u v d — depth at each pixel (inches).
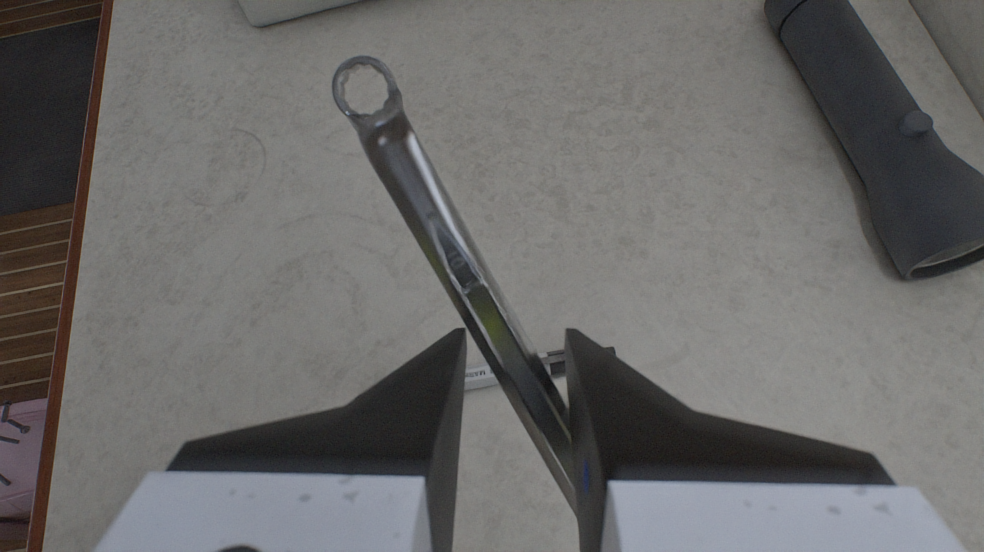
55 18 63.31
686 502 2.67
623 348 11.41
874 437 10.31
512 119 13.80
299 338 12.24
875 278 11.40
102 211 14.08
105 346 12.67
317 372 11.91
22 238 52.40
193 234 13.54
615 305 11.77
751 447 3.09
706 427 3.32
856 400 10.58
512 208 12.88
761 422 10.61
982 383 10.46
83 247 13.74
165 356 12.42
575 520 10.32
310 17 15.83
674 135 13.15
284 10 15.39
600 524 3.04
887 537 2.47
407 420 3.47
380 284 12.52
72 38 61.60
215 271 13.09
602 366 4.25
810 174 12.41
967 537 9.58
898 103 11.08
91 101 15.50
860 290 11.34
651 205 12.54
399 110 4.64
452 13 15.32
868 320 11.10
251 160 14.18
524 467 10.76
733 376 10.98
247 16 15.38
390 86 5.12
